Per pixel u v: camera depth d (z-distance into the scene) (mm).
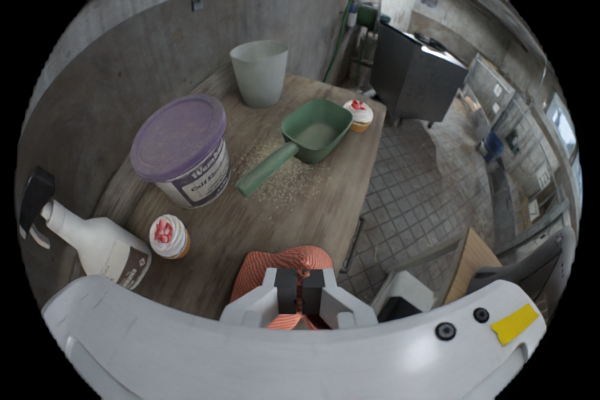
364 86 2022
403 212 1282
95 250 134
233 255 278
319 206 323
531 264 158
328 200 329
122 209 259
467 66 2907
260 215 310
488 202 1375
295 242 293
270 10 404
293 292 79
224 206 314
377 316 826
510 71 1661
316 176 349
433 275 1059
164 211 301
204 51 314
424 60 999
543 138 735
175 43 233
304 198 328
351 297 69
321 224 309
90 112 141
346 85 1989
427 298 855
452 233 1210
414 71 1103
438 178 1453
